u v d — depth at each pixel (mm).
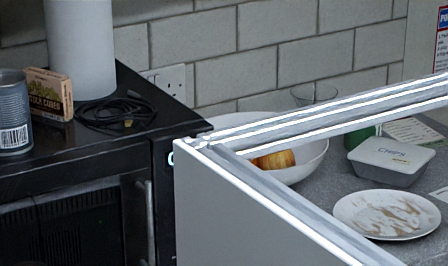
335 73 2388
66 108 1698
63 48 1744
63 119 1705
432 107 819
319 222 634
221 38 2197
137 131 1674
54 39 1746
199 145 721
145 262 1731
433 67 2531
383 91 803
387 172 2126
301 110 771
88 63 1756
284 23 2259
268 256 660
